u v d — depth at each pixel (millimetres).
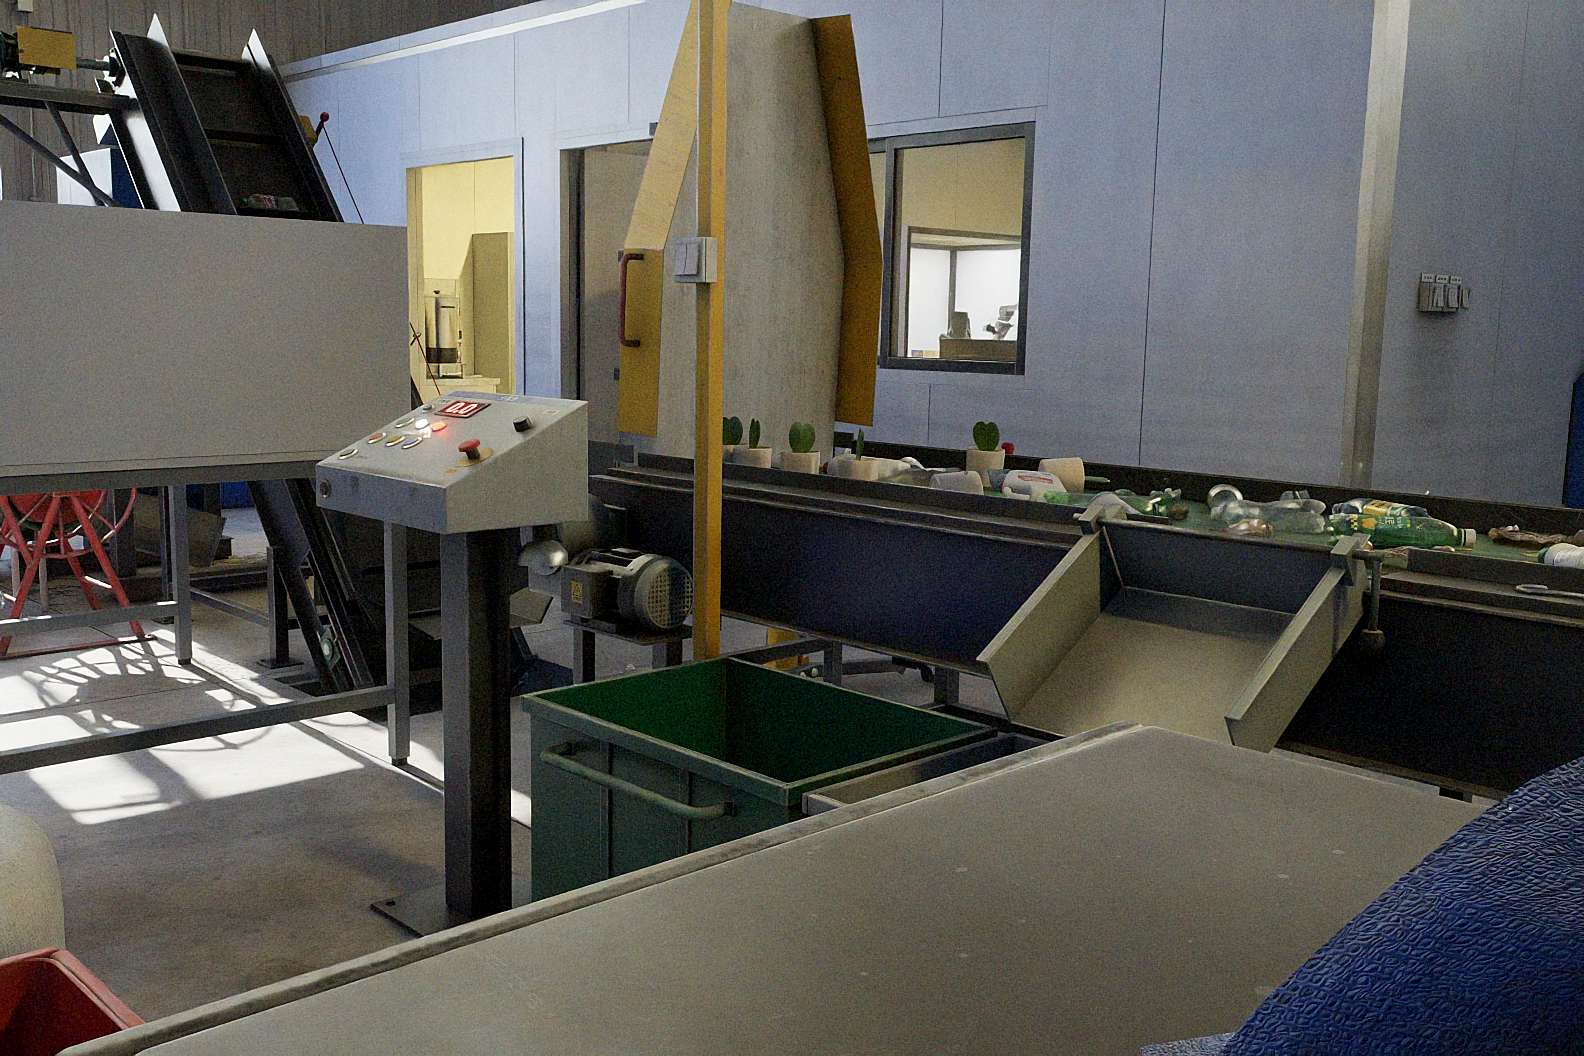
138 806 3637
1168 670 2143
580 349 7439
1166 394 4888
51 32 5533
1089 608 2290
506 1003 228
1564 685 1931
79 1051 211
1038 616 2198
